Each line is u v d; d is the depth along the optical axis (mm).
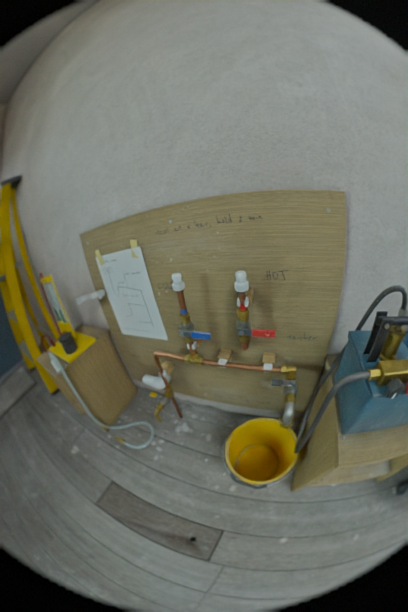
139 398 831
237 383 559
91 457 504
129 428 666
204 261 419
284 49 112
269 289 391
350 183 243
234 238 371
